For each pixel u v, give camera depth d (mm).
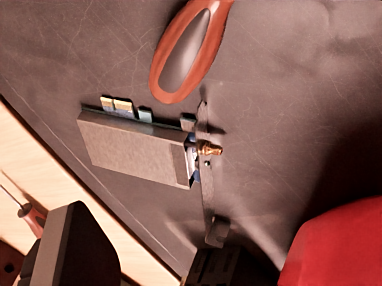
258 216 298
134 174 288
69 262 77
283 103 219
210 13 170
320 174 248
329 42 185
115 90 253
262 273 346
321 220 229
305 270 196
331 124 219
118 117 266
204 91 231
